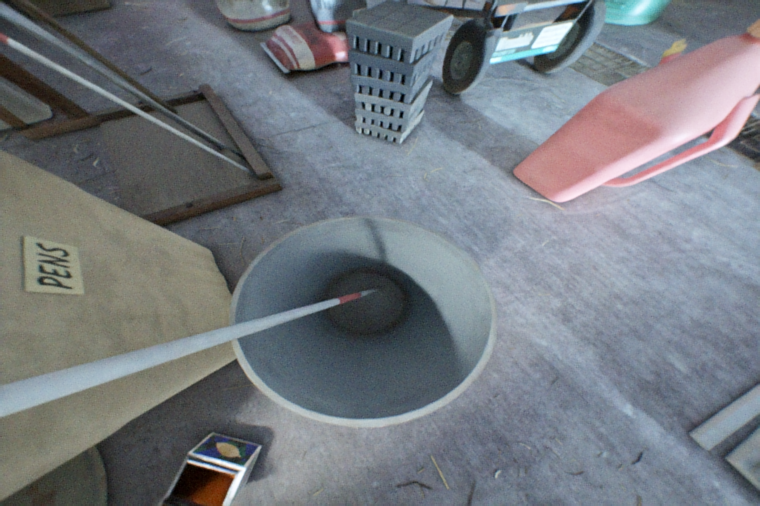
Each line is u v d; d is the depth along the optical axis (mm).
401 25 507
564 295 582
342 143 811
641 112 440
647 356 522
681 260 630
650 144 458
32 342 177
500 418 467
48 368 176
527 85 985
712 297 586
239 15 1079
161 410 464
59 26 563
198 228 651
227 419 460
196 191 694
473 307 243
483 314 221
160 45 1082
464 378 187
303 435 450
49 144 787
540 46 861
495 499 414
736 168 787
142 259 352
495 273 605
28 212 238
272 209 683
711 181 759
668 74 408
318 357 295
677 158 501
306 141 813
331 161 772
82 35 1111
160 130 809
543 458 441
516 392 488
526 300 575
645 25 1251
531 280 598
